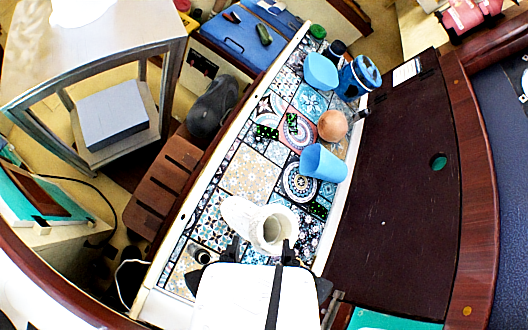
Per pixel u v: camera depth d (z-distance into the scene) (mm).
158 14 393
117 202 918
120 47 336
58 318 145
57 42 257
